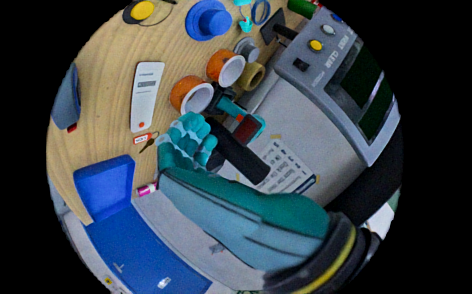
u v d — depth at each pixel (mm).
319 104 202
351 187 412
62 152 96
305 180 546
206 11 122
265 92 492
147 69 157
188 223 1072
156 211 1332
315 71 178
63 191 114
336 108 180
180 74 235
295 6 169
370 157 159
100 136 170
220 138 446
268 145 588
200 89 309
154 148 356
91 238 780
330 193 496
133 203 1605
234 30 216
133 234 1278
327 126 442
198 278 1274
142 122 234
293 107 492
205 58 245
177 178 67
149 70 161
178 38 156
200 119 136
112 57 97
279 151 572
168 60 184
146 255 1170
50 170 72
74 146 120
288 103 497
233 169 706
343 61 137
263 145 600
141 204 1534
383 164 257
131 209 1520
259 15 200
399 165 153
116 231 1135
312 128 478
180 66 216
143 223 1484
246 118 305
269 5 165
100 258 689
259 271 885
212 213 51
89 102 112
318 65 170
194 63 236
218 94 357
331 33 118
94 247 727
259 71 418
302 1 136
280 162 583
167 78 217
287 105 501
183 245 1321
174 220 1182
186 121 113
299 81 201
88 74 81
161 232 1519
